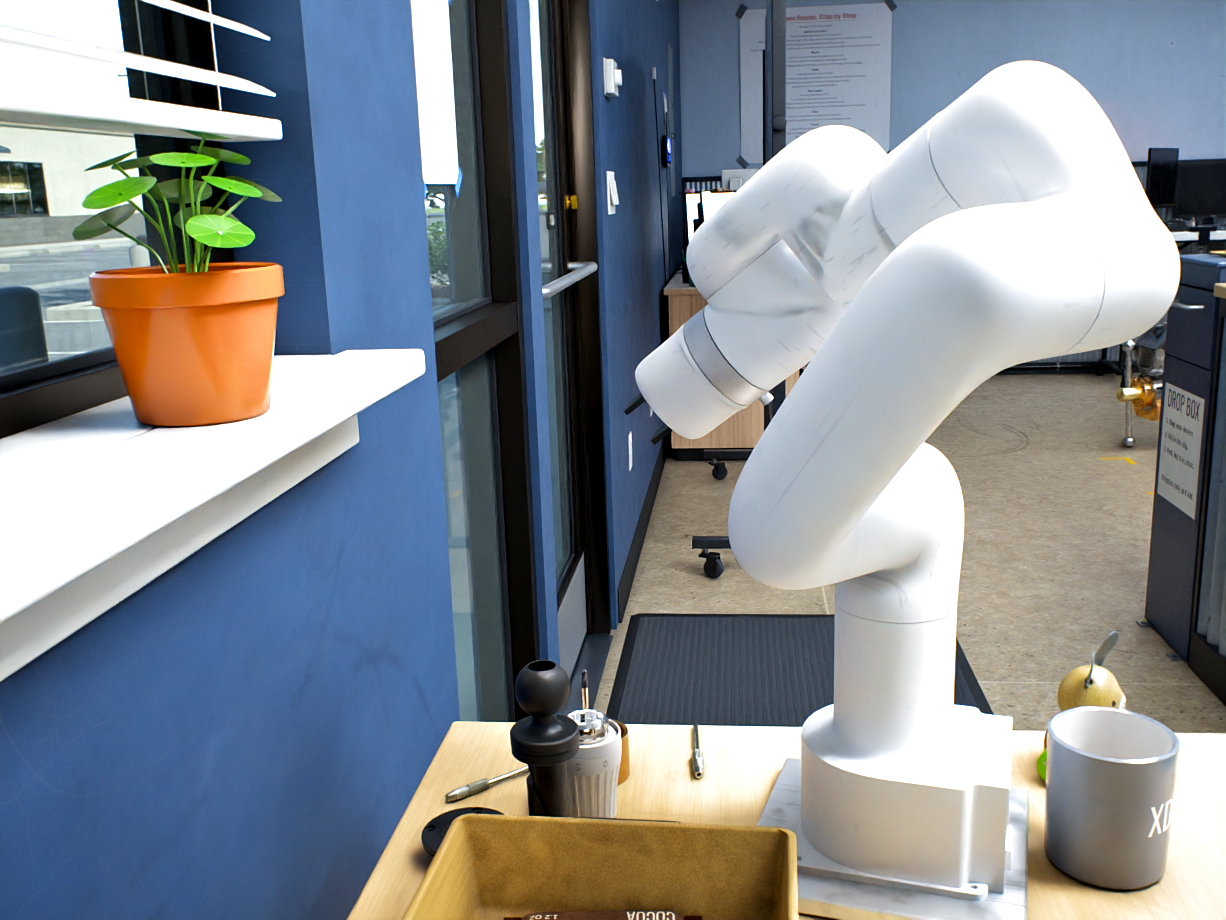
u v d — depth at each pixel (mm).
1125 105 6888
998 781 732
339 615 1014
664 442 5312
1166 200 6690
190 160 676
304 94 952
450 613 1400
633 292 3856
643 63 4347
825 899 741
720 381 817
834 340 602
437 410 1348
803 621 3244
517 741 786
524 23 1921
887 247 689
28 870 570
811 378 618
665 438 5386
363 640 1077
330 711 990
